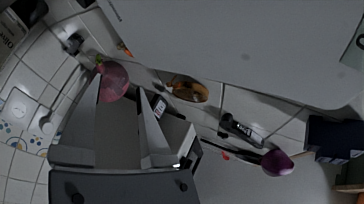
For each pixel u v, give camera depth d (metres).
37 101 0.239
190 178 0.096
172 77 0.197
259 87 0.108
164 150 0.116
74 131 0.073
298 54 0.064
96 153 0.295
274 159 0.232
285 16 0.051
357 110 0.074
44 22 0.193
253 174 0.588
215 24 0.077
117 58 0.216
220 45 0.091
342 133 0.088
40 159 0.256
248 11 0.060
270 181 0.549
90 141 0.077
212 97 0.198
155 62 0.146
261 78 0.099
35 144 0.242
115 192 0.058
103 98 0.206
